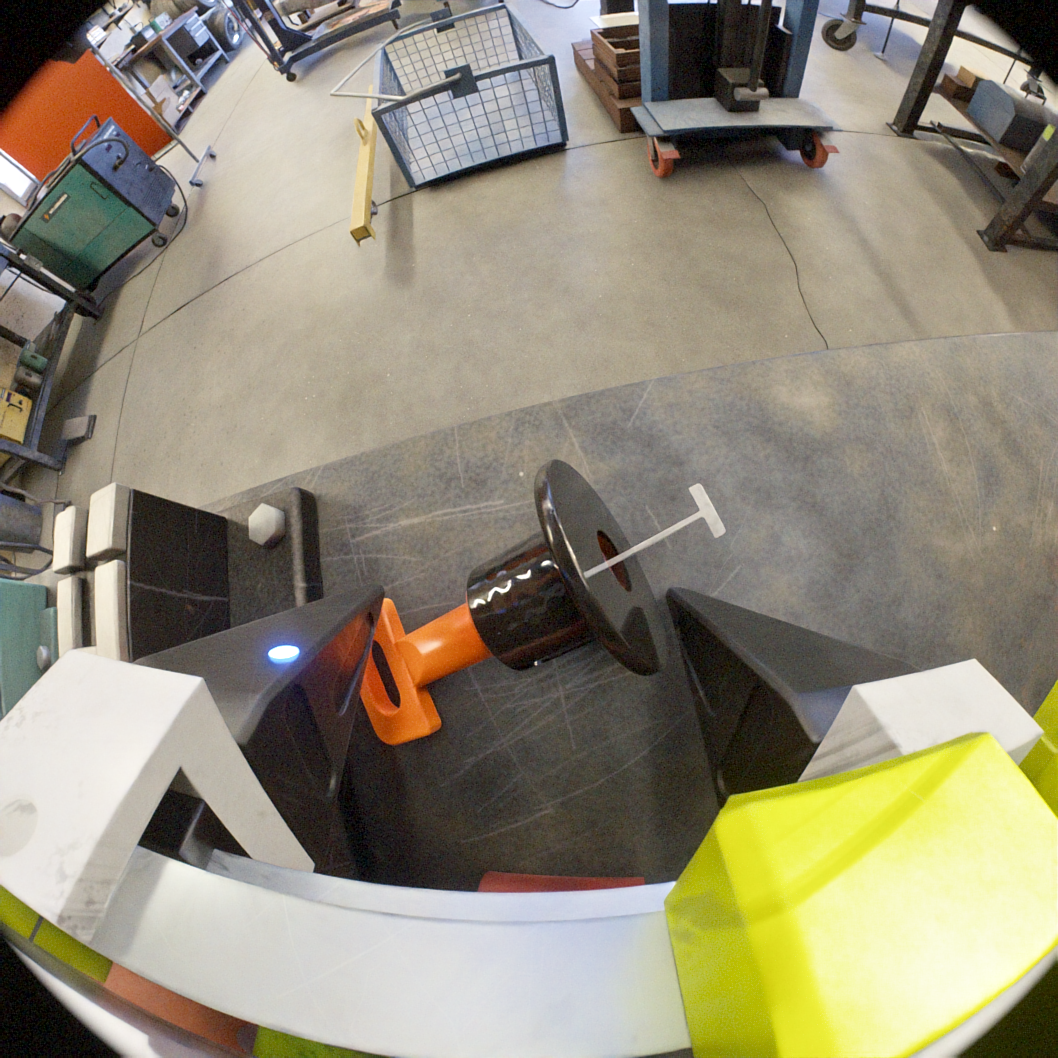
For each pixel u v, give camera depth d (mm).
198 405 1358
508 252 1233
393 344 1231
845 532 106
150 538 94
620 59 1017
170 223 1796
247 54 2655
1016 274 930
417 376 1192
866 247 1047
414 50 1756
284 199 1548
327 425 1216
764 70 951
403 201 1376
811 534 108
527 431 127
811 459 112
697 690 81
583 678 111
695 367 1063
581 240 1199
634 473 120
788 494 111
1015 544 94
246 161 1760
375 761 116
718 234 1132
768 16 612
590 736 108
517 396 1126
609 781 105
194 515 112
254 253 1491
